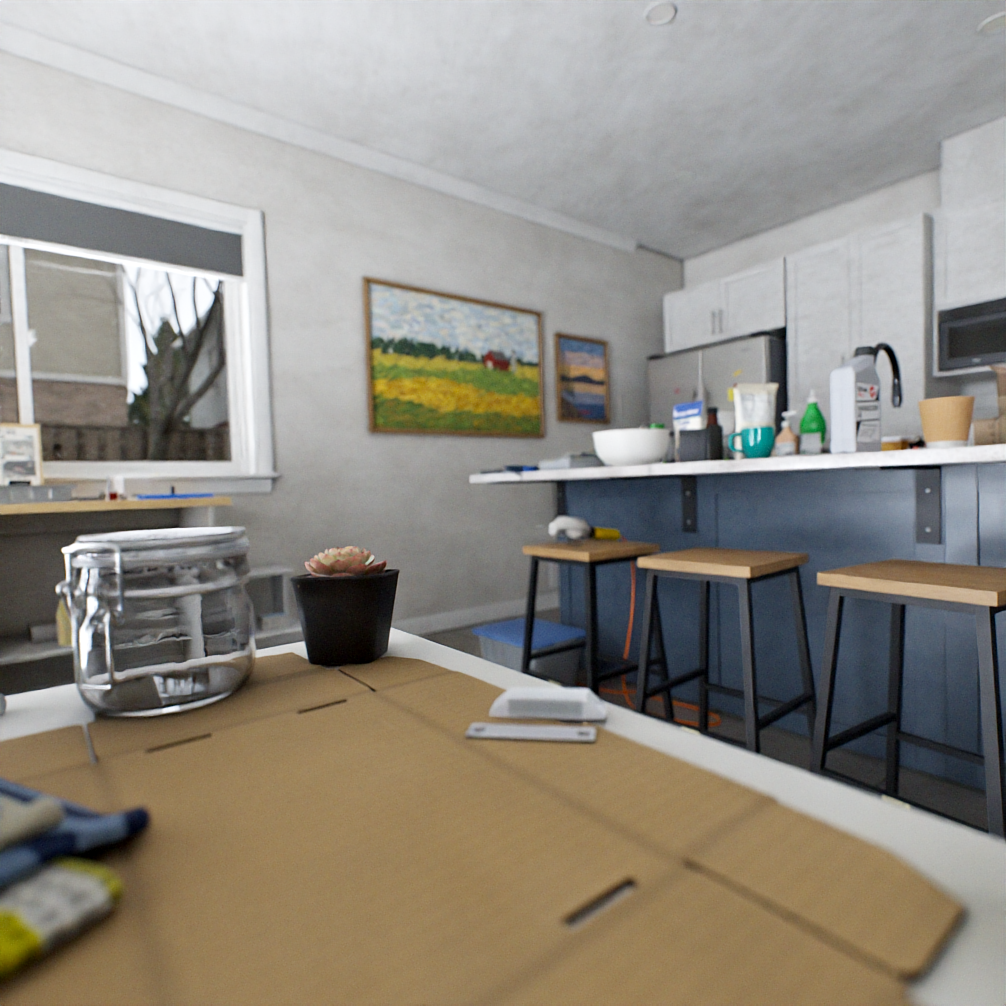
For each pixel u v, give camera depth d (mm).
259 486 3036
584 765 274
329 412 3270
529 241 4129
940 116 3204
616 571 2665
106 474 2735
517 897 187
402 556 3550
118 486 2536
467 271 3817
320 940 172
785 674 2083
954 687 1692
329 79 2768
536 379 4164
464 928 175
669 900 184
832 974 155
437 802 246
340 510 3313
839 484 1907
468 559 3839
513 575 4066
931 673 1734
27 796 254
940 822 226
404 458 3553
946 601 1154
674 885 191
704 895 186
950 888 190
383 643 469
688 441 1904
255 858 212
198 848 219
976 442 1591
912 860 204
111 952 170
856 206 4099
